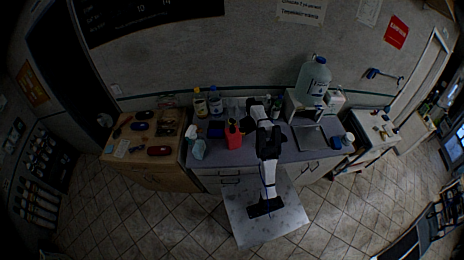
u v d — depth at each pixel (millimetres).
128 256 898
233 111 1072
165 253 1025
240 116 1042
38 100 614
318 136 931
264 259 1051
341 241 1070
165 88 944
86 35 476
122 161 756
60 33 909
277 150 538
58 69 1162
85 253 689
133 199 1358
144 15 530
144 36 630
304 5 567
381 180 1473
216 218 1328
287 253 1076
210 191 1299
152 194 1434
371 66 842
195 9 567
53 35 778
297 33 704
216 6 569
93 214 1096
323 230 1192
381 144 909
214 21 638
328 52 791
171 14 564
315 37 716
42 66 438
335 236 1124
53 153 1053
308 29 680
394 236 886
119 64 723
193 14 582
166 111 1043
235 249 1123
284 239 1177
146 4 485
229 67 873
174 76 879
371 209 1240
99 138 1439
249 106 699
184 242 1134
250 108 678
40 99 622
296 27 675
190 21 620
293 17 628
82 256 634
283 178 800
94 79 1866
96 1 350
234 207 696
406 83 924
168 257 1001
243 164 809
